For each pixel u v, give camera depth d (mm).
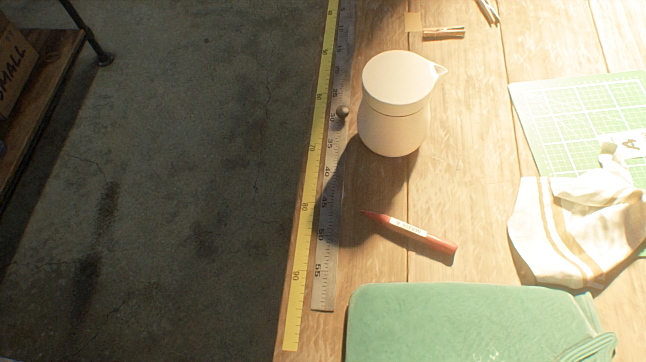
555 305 514
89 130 1834
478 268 554
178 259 1530
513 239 562
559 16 760
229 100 1867
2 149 1544
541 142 635
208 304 1446
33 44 1816
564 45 727
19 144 1565
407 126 566
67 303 1477
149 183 1689
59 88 1732
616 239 540
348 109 662
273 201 1618
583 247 541
